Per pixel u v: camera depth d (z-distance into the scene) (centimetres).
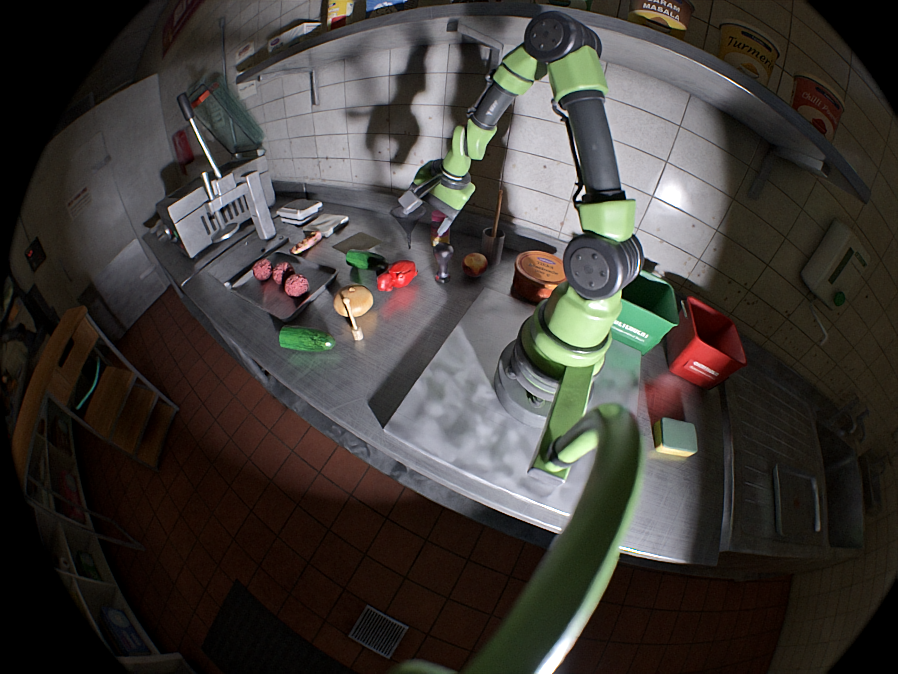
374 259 65.5
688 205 50.8
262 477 104.3
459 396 47.2
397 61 49.5
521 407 42.1
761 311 55.6
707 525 34.7
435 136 65.7
